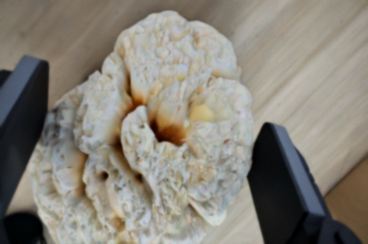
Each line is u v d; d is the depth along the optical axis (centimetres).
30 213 16.2
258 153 11.6
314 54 18.7
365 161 27.5
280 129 11.0
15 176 8.5
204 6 14.2
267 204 10.4
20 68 9.0
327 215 9.2
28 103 8.6
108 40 13.2
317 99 21.0
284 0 15.8
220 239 25.1
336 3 17.3
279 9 16.0
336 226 8.2
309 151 23.8
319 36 18.1
